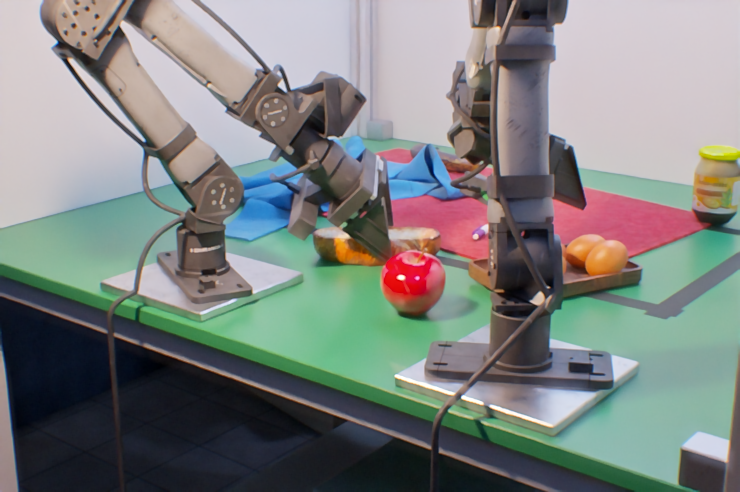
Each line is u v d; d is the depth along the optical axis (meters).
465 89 1.375
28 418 2.919
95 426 2.908
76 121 1.713
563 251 1.385
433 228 1.625
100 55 1.230
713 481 0.906
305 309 1.320
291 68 2.081
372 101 2.237
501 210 1.076
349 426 2.404
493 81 1.059
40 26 1.630
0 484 1.671
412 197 1.791
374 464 1.657
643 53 1.870
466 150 1.367
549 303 1.071
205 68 1.296
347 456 2.275
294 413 2.944
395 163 1.919
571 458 0.986
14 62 1.606
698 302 1.341
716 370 1.150
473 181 1.460
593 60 1.930
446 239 1.573
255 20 1.981
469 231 1.610
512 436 1.021
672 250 1.536
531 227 1.077
